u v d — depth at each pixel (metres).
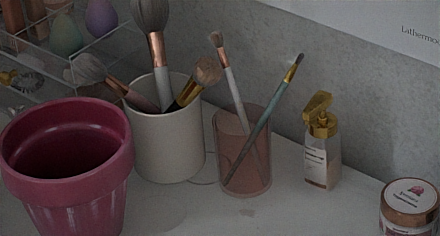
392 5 0.884
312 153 1.015
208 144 1.126
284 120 1.150
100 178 0.905
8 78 1.122
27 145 0.994
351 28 0.935
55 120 1.011
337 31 1.015
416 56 0.895
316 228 0.994
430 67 0.949
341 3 0.928
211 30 1.161
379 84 1.010
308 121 0.972
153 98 1.098
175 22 1.202
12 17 1.097
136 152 1.061
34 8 1.120
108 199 0.941
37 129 1.005
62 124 1.015
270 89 1.139
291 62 1.090
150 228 1.013
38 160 1.009
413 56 0.897
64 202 0.904
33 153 1.002
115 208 0.962
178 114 1.017
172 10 1.194
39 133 1.006
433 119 0.981
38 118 0.999
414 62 0.960
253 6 1.087
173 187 1.066
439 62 0.878
